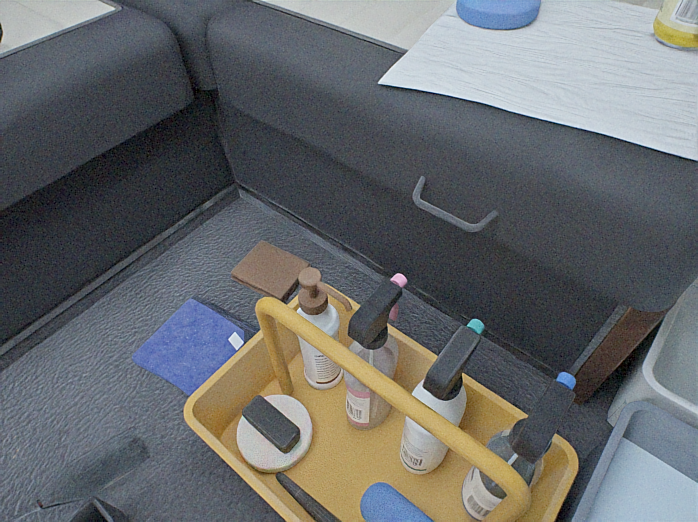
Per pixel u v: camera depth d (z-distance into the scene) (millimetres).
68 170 594
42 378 696
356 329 451
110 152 666
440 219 587
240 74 618
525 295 573
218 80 661
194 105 739
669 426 497
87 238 704
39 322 709
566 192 416
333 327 562
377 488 558
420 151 496
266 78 587
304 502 563
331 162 659
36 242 644
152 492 592
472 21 556
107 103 591
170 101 661
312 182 723
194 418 539
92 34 579
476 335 432
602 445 538
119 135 625
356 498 579
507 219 477
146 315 763
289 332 656
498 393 665
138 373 697
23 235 625
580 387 622
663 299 427
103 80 574
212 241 863
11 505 587
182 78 660
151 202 765
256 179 836
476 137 449
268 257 811
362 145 550
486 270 591
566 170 412
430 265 661
